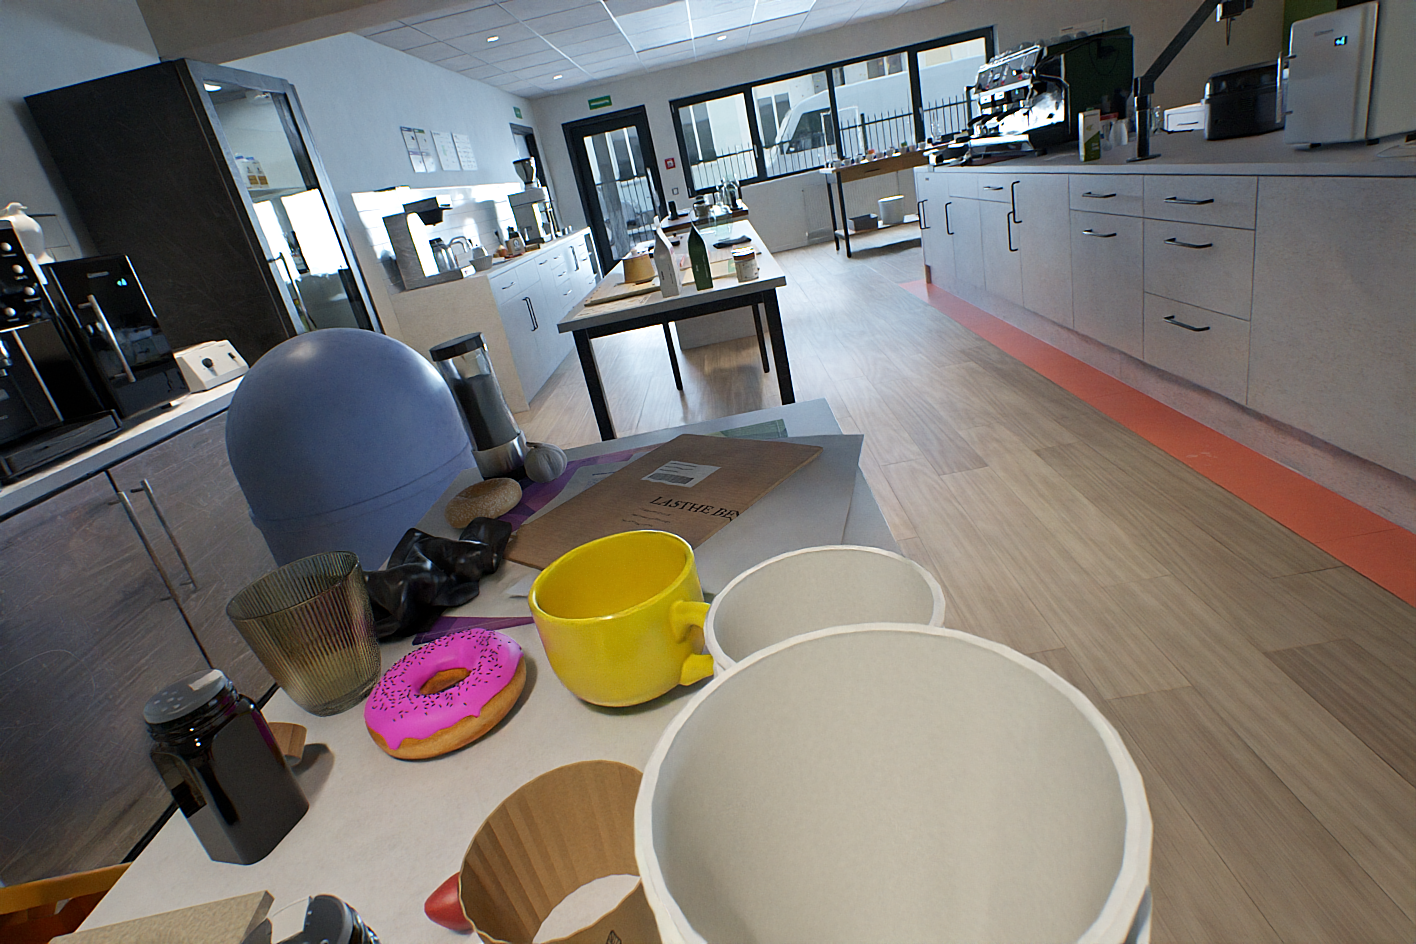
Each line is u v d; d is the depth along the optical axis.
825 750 0.184
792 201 9.829
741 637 0.272
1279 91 2.092
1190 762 1.374
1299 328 2.054
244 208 2.413
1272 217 2.074
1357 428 1.921
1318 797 1.260
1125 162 2.830
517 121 8.547
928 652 0.171
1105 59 3.842
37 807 1.406
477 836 0.311
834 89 9.481
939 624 0.225
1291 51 2.074
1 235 1.629
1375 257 1.768
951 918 0.190
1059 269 3.492
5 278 1.619
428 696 0.454
